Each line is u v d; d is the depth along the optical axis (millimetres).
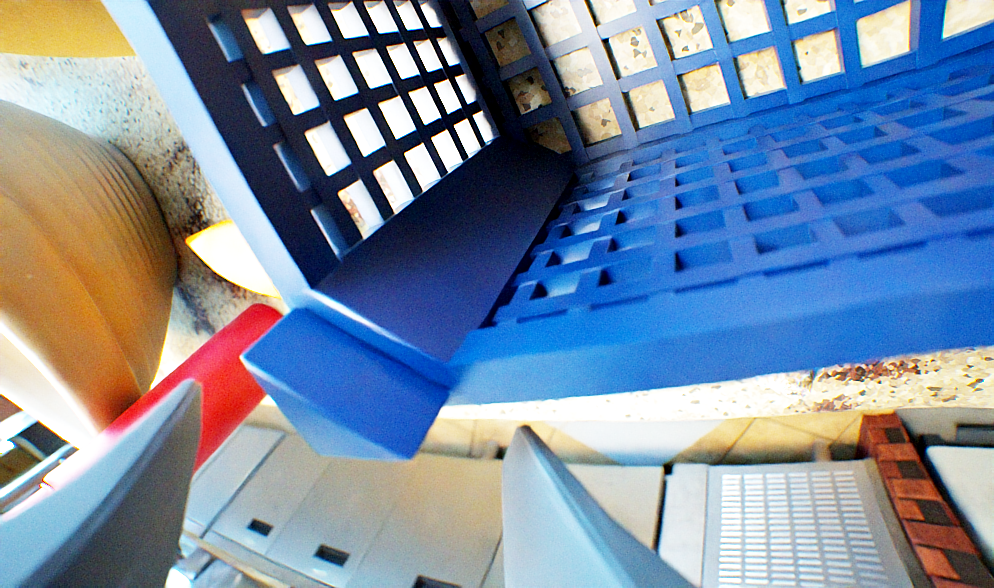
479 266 95
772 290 53
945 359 142
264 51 176
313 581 1318
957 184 55
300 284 76
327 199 85
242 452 2139
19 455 3682
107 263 199
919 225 51
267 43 174
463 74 144
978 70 87
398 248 91
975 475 941
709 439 1401
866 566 812
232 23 69
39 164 176
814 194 73
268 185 71
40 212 168
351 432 65
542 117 150
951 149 63
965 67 92
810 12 105
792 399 180
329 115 89
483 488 1474
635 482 1285
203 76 62
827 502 969
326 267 79
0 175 160
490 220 110
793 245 69
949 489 945
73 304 169
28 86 255
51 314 161
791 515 988
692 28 121
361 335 77
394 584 1231
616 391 63
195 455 68
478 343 75
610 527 62
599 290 78
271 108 76
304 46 85
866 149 78
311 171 82
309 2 88
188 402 62
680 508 1151
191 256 287
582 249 100
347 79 97
